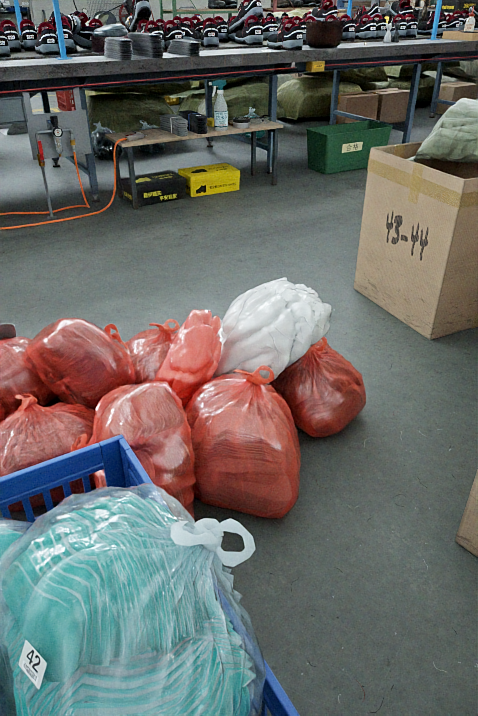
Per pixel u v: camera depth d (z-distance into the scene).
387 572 1.186
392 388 1.736
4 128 5.049
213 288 2.323
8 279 2.401
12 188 3.515
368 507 1.335
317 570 1.190
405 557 1.217
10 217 3.062
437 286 1.873
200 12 5.828
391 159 1.928
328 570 1.190
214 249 2.675
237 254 2.624
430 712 0.956
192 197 3.353
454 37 3.901
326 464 1.457
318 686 0.992
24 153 4.278
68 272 2.459
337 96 4.799
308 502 1.349
